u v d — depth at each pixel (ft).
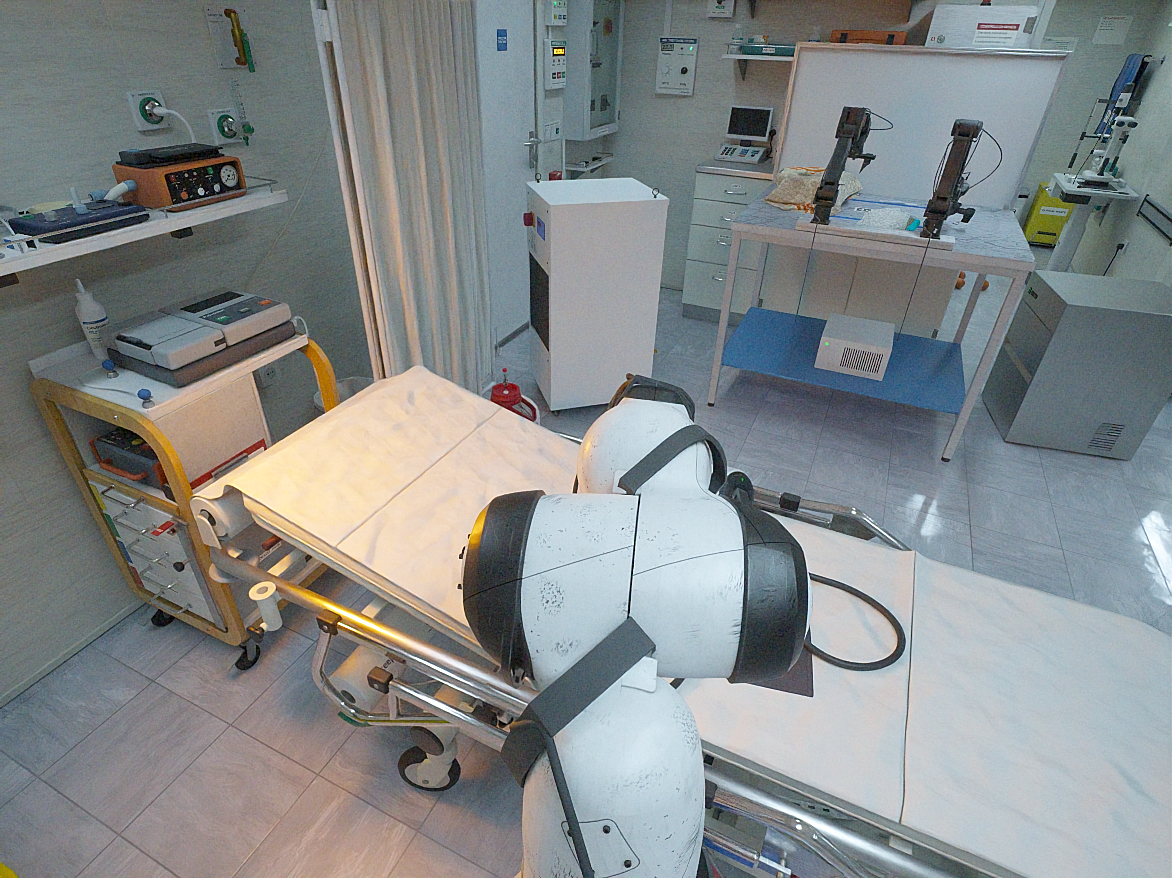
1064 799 2.977
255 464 4.655
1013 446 9.582
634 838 1.058
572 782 1.064
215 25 5.840
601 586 1.183
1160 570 7.427
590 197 8.440
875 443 9.564
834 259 11.518
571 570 1.198
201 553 5.115
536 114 11.224
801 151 10.584
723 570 1.188
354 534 3.983
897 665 3.574
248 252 6.756
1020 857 2.768
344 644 6.291
